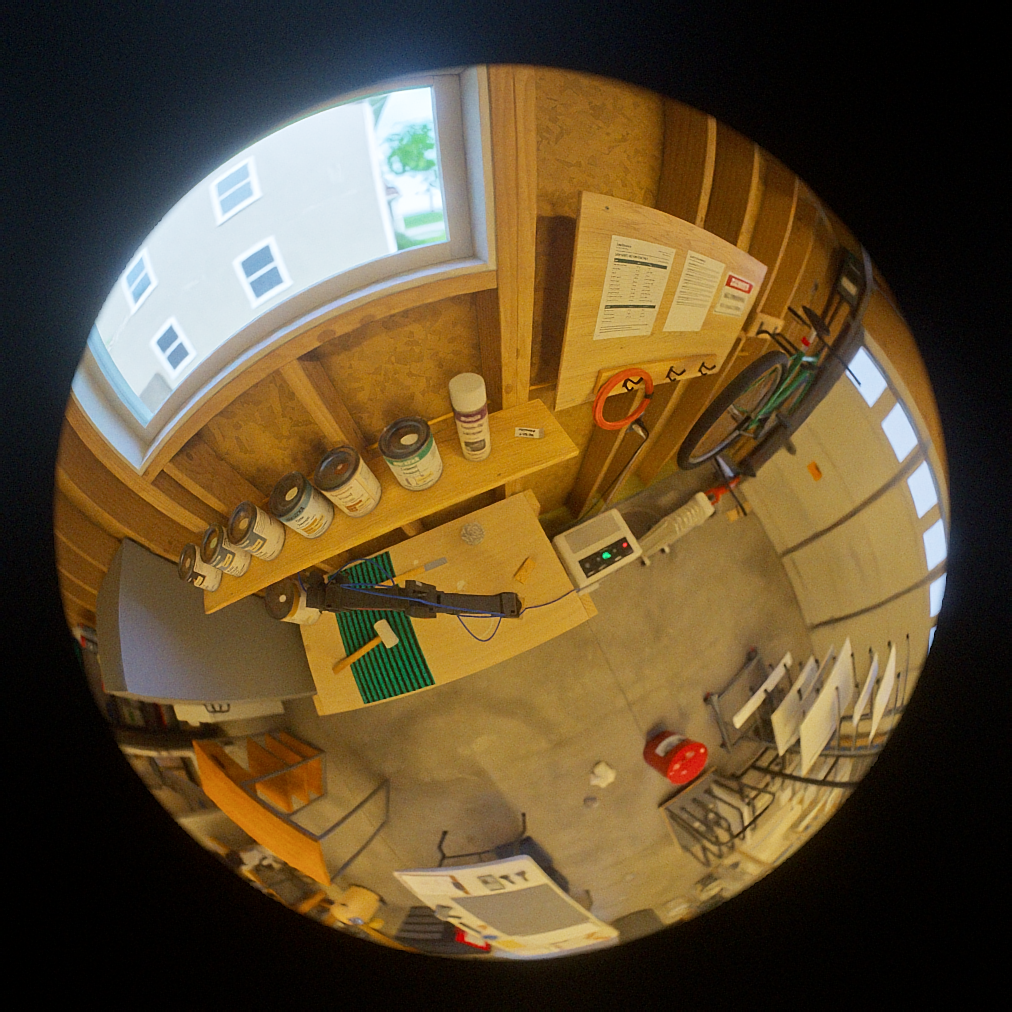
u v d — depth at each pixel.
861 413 0.590
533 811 1.123
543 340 0.702
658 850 0.722
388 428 0.521
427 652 0.878
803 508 1.413
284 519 0.454
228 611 0.673
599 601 1.788
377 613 0.933
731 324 0.639
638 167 0.214
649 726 1.364
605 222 0.295
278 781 0.766
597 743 1.352
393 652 0.871
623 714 1.430
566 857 0.853
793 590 1.633
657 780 1.138
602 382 0.705
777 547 1.800
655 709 1.417
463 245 0.348
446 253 0.353
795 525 1.539
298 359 0.355
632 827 0.941
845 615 0.934
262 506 0.657
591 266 0.389
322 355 0.469
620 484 1.667
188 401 0.268
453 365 0.668
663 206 0.312
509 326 0.486
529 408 0.697
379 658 0.860
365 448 0.693
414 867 0.767
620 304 0.493
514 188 0.222
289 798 0.712
